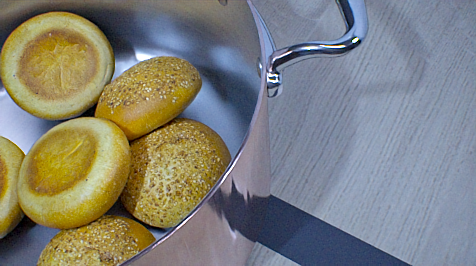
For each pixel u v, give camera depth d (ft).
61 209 1.125
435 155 1.333
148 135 1.278
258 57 1.071
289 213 1.282
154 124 1.245
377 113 1.402
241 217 1.022
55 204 1.131
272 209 1.290
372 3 1.587
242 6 1.100
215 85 1.451
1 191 1.232
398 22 1.546
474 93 1.413
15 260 1.262
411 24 1.539
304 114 1.415
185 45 1.450
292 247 1.241
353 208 1.279
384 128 1.379
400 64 1.474
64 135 1.228
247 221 1.067
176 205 1.214
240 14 1.134
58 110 1.377
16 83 1.348
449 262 1.202
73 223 1.137
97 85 1.397
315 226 1.262
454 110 1.392
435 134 1.362
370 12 1.571
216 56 1.387
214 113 1.427
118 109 1.242
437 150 1.339
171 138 1.264
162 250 0.841
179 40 1.447
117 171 1.141
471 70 1.449
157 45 1.499
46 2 1.397
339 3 1.051
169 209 1.216
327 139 1.374
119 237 1.159
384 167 1.326
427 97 1.417
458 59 1.469
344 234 1.249
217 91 1.447
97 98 1.411
